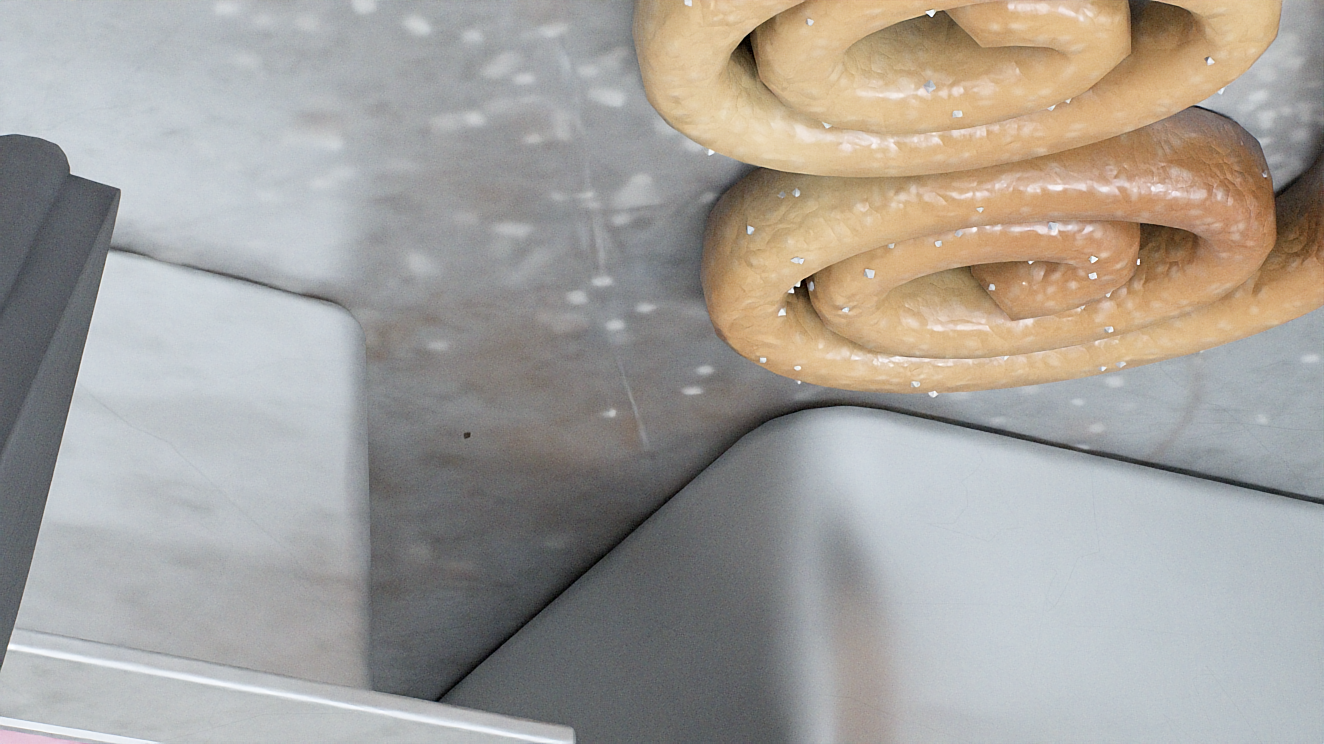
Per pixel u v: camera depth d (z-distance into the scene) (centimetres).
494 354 40.9
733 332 38.0
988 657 40.9
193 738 35.0
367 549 38.0
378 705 34.8
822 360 38.8
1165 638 42.6
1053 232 36.7
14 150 6.0
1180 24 33.9
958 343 38.6
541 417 42.4
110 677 33.5
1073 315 38.4
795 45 33.0
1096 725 41.2
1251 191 36.6
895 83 34.1
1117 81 34.3
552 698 45.7
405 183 37.2
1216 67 33.9
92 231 6.0
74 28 34.2
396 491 43.9
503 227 38.2
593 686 44.6
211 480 37.1
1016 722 40.5
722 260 37.3
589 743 44.3
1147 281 38.1
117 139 36.0
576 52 35.2
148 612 35.8
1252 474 45.3
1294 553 44.8
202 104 35.6
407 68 35.2
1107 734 41.2
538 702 46.0
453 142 36.6
